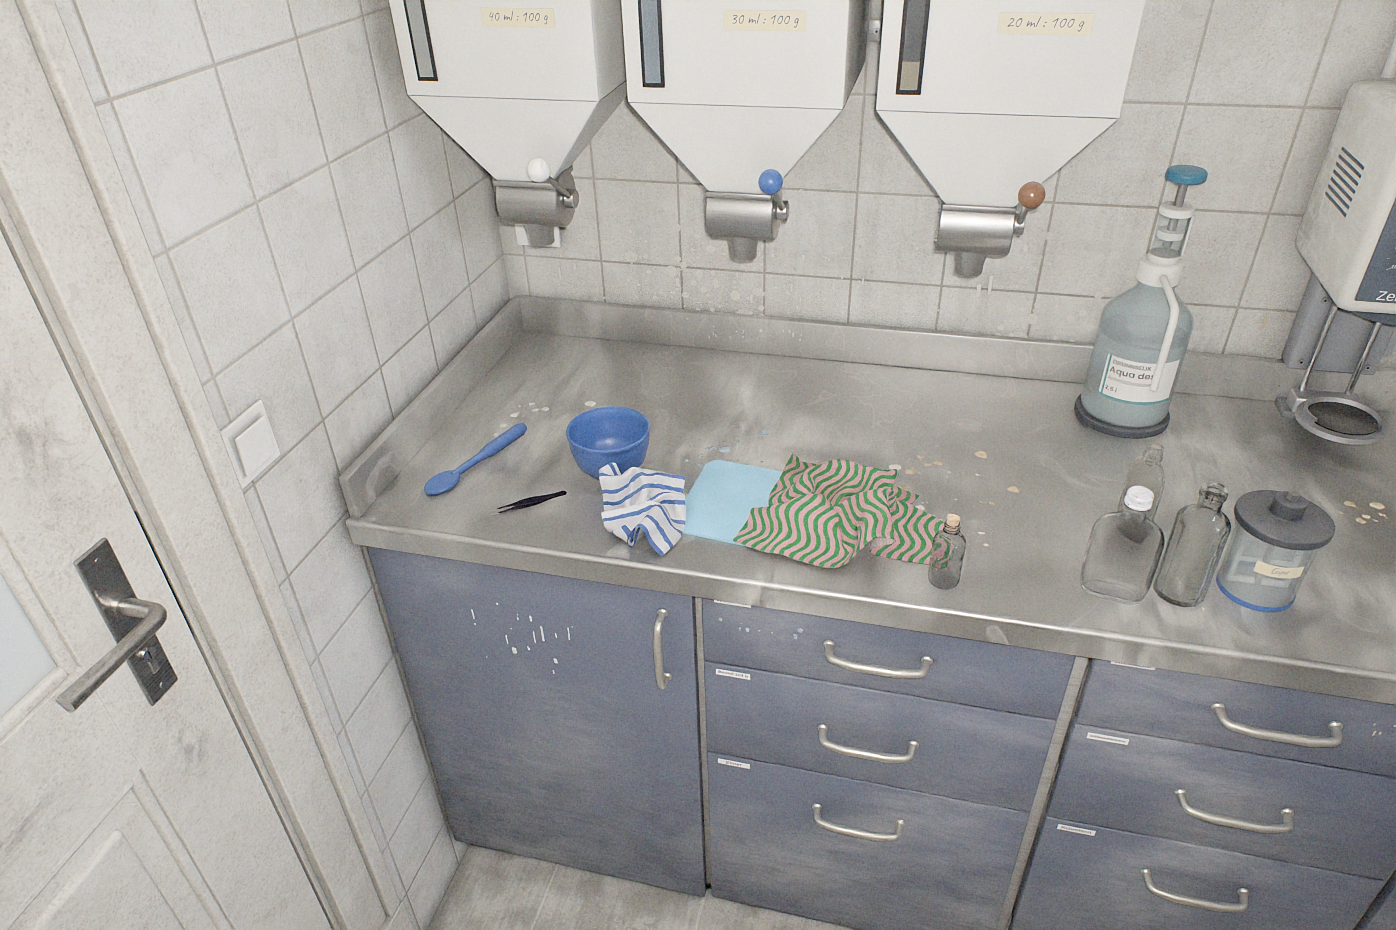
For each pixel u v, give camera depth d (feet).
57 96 2.662
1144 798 4.109
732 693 4.404
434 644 4.767
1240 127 4.283
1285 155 4.301
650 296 5.551
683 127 3.993
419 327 4.799
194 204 3.247
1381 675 3.357
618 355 5.561
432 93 4.161
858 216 4.963
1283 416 4.774
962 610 3.689
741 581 3.880
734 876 5.279
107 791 3.214
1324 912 4.230
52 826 3.012
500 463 4.655
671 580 3.983
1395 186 3.559
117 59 2.879
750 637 4.161
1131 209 4.600
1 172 2.546
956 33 3.504
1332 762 3.730
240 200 3.459
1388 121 3.616
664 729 4.686
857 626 3.961
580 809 5.288
